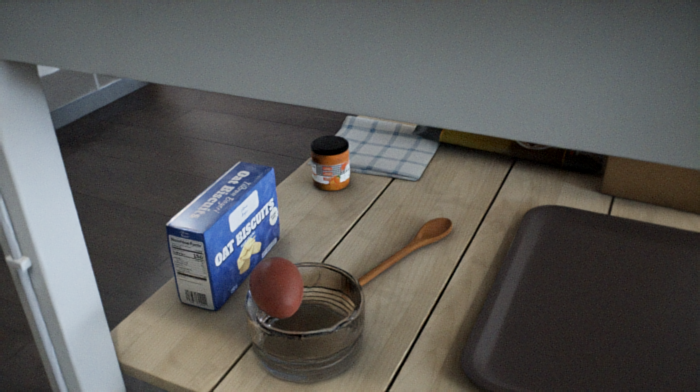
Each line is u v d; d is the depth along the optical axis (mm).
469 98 375
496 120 375
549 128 363
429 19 364
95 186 1670
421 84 384
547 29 338
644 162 1037
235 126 1979
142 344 805
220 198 866
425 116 393
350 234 1008
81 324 706
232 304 868
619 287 872
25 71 580
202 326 831
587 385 723
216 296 845
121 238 1454
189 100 2179
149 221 1514
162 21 446
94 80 2045
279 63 421
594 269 908
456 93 377
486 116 376
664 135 338
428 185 1137
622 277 890
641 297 852
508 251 932
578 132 357
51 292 659
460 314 839
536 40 344
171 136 1928
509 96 364
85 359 722
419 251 964
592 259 928
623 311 829
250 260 918
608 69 335
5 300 1271
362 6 377
